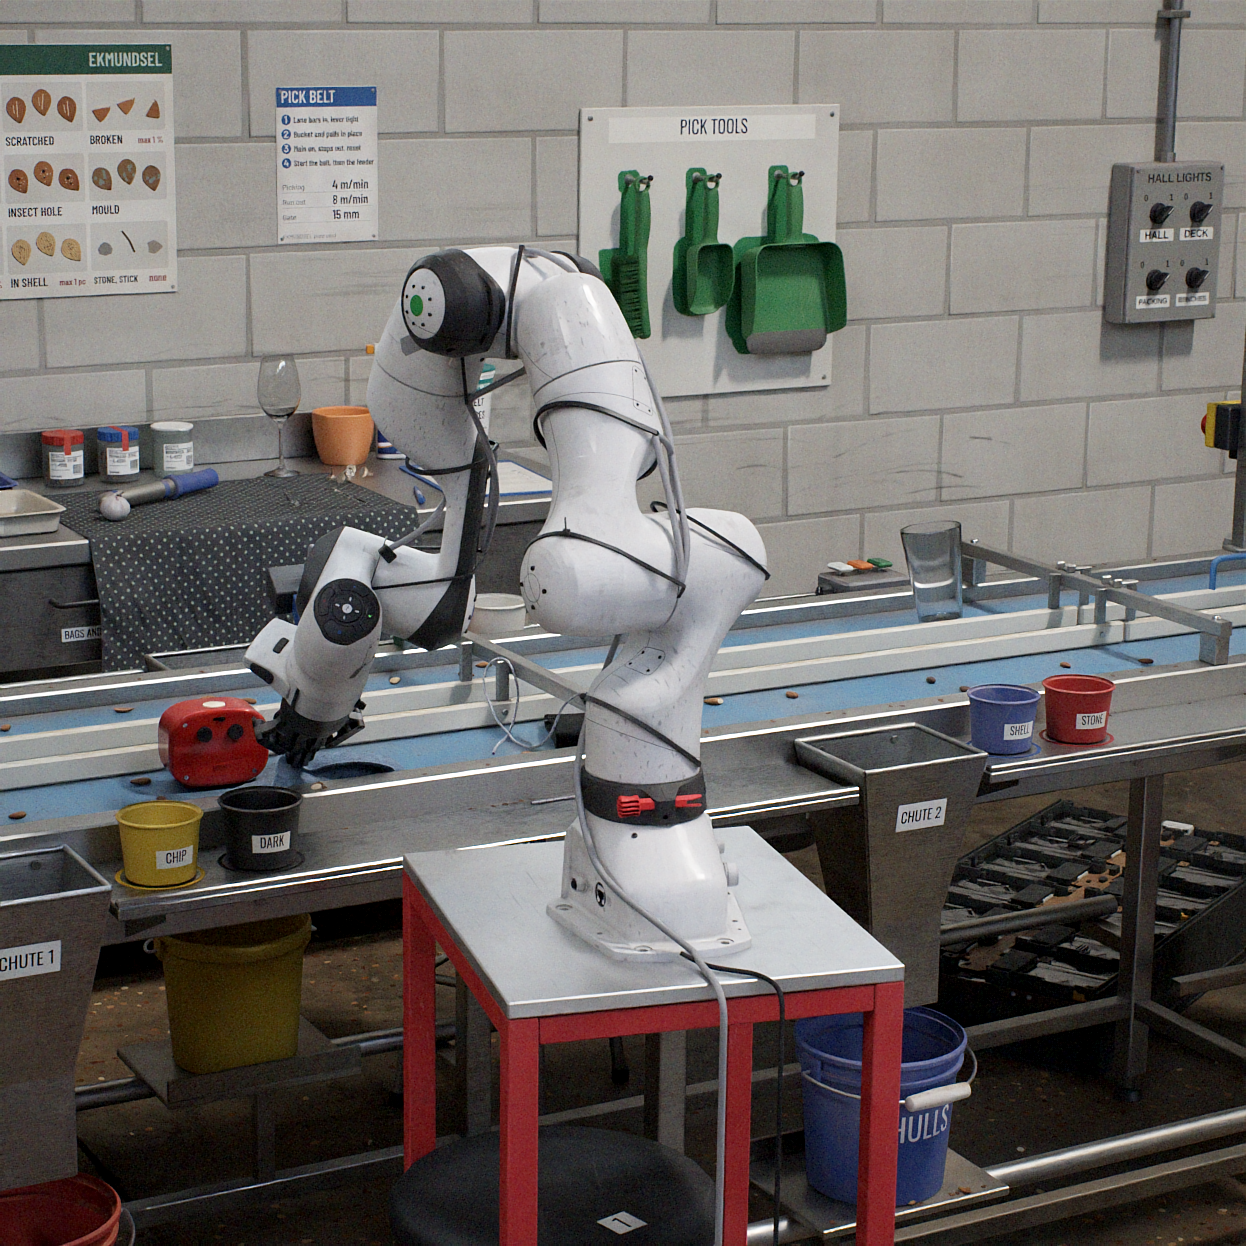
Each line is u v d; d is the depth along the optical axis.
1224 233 6.460
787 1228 3.411
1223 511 6.638
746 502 5.975
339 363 5.447
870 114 5.922
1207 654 3.722
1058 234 6.229
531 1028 2.456
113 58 5.097
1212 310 6.392
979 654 3.808
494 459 2.867
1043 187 6.181
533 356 2.640
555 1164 2.808
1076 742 3.486
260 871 2.963
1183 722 3.594
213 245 5.269
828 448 6.048
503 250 2.719
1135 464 6.475
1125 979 4.516
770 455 5.980
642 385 2.633
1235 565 4.418
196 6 5.157
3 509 4.814
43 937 2.811
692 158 5.721
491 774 3.198
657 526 2.588
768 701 3.599
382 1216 4.100
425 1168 2.792
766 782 3.308
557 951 2.573
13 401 5.146
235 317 5.322
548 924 2.645
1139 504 6.507
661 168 5.691
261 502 4.949
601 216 5.647
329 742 3.128
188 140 5.205
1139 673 3.667
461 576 2.935
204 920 3.060
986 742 3.437
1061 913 4.558
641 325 5.667
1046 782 3.605
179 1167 4.256
